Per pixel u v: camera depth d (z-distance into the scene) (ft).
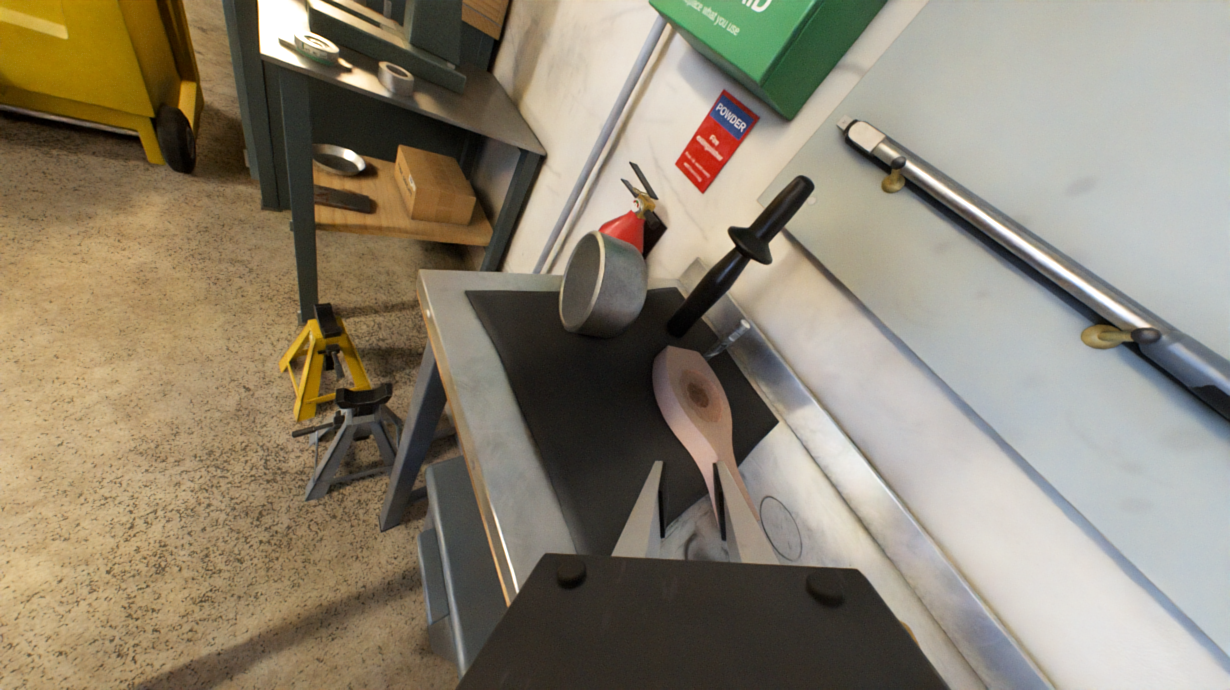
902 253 1.298
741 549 0.312
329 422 2.499
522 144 2.953
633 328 1.468
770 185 1.638
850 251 1.419
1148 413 0.939
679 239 2.179
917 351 1.285
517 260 3.796
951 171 1.187
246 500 2.334
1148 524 0.951
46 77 2.661
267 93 3.123
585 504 0.842
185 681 1.804
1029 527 1.183
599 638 0.170
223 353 2.781
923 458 1.377
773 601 0.188
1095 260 0.985
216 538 2.161
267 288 3.286
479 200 4.453
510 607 0.193
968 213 1.097
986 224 1.068
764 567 0.216
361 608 2.302
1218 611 0.884
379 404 2.308
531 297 1.231
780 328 1.755
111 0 2.541
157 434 2.307
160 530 2.066
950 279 1.207
